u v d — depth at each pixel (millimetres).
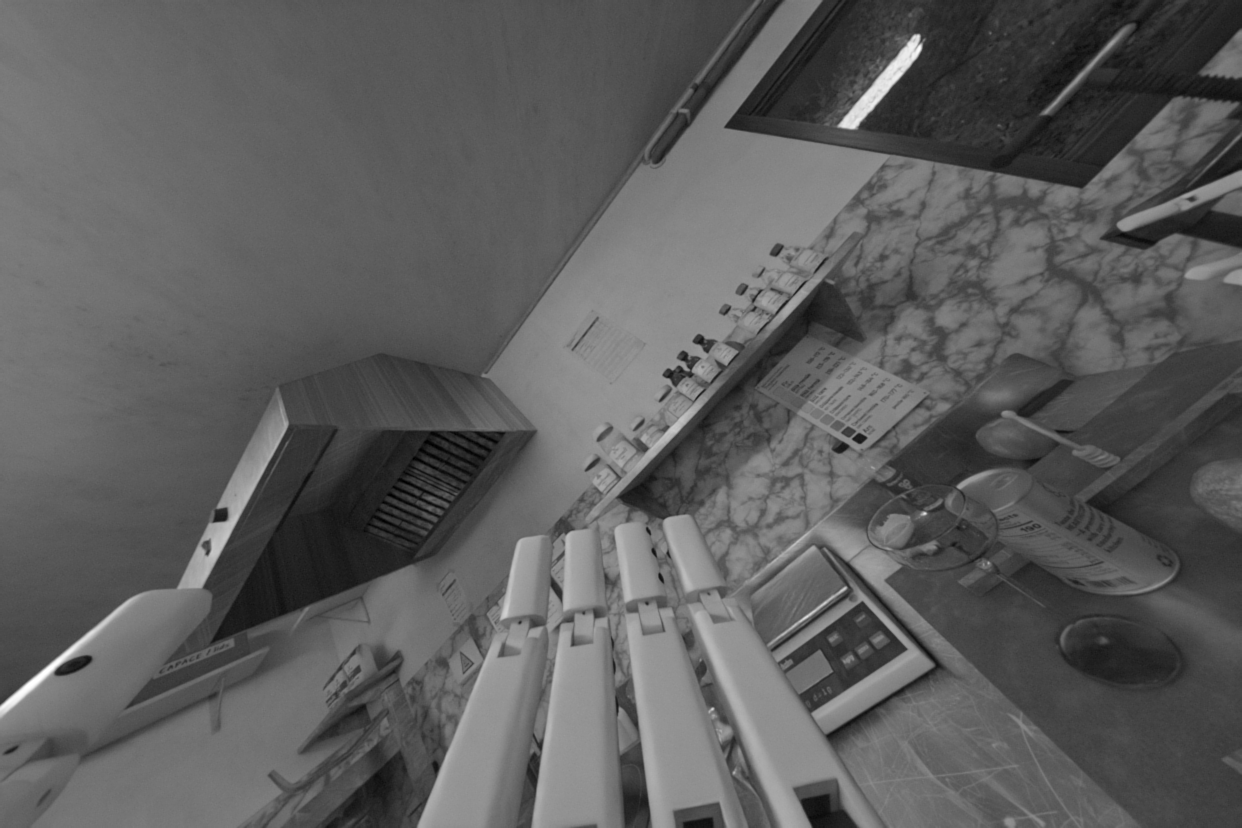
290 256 626
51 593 726
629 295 987
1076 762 184
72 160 400
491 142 731
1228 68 473
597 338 1017
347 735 1262
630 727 642
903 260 657
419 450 1026
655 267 957
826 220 745
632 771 456
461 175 736
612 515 890
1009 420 442
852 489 638
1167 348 468
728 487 754
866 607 405
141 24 371
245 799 995
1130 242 375
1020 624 267
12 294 434
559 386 1066
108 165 421
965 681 293
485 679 63
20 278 430
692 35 881
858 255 699
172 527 828
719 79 955
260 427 526
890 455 617
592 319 1040
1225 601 185
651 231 986
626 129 950
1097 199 530
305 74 485
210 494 841
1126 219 245
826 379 683
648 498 802
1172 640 191
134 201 456
